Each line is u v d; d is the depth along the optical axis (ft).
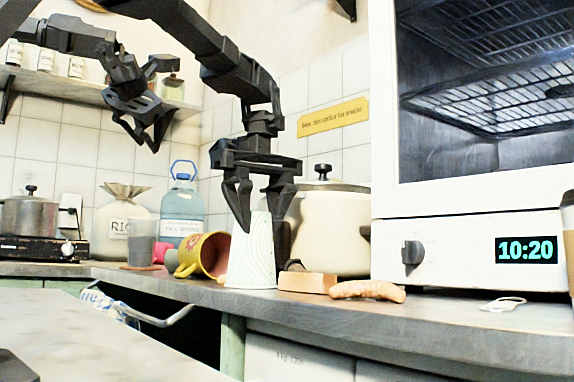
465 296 1.857
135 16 1.625
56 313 1.888
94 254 4.909
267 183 5.126
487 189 1.710
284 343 1.929
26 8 1.049
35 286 3.485
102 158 5.667
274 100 2.257
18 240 3.670
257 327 2.093
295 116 4.858
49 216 4.183
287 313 1.668
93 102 5.540
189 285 2.289
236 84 2.116
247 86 2.126
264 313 1.776
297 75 4.906
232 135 5.834
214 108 6.295
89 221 5.494
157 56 2.594
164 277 2.715
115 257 4.912
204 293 2.160
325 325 1.507
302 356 1.822
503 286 1.611
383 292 1.663
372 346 1.557
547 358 0.932
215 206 5.981
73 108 5.488
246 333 2.156
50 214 4.196
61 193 5.246
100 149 5.661
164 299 4.161
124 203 5.125
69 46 2.244
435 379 1.342
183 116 6.115
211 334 4.418
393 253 2.039
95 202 5.562
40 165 5.189
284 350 1.915
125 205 5.099
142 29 6.174
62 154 5.362
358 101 4.143
